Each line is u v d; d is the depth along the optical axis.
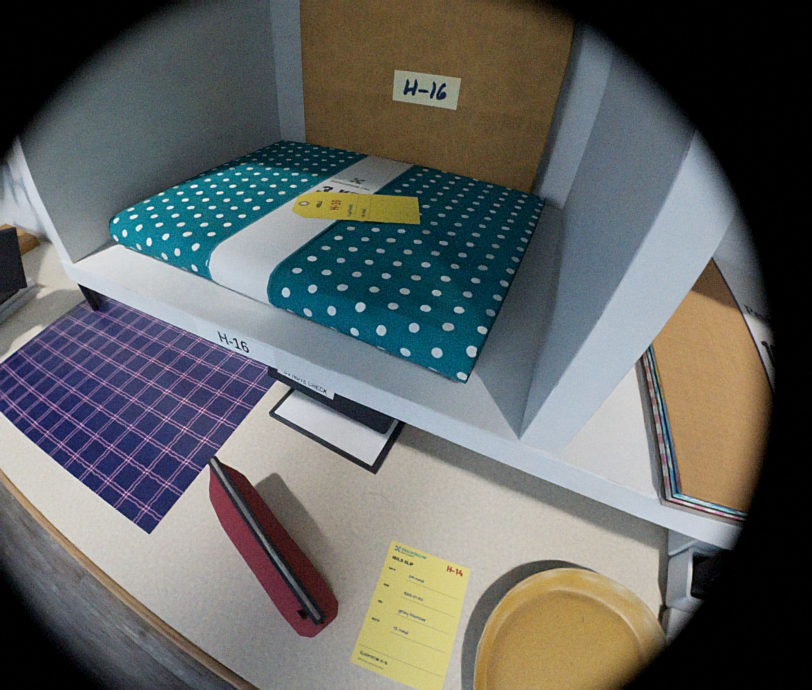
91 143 0.230
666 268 0.088
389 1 0.253
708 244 0.079
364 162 0.320
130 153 0.262
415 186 0.288
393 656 0.354
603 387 0.123
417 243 0.225
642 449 0.160
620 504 0.156
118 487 0.468
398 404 0.182
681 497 0.135
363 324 0.184
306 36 0.299
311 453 0.515
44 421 0.531
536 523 0.453
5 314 0.695
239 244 0.217
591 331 0.112
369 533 0.443
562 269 0.213
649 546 0.427
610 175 0.152
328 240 0.225
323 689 0.332
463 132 0.301
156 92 0.258
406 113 0.312
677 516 0.144
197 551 0.420
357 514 0.459
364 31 0.278
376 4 0.258
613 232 0.120
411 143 0.329
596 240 0.144
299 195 0.267
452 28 0.249
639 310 0.100
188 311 0.218
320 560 0.420
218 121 0.326
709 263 0.262
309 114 0.352
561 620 0.369
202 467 0.494
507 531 0.447
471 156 0.312
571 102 0.272
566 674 0.331
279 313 0.218
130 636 1.036
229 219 0.243
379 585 0.403
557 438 0.150
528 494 0.480
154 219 0.244
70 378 0.592
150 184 0.290
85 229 0.253
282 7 0.310
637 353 0.108
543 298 0.236
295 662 0.348
